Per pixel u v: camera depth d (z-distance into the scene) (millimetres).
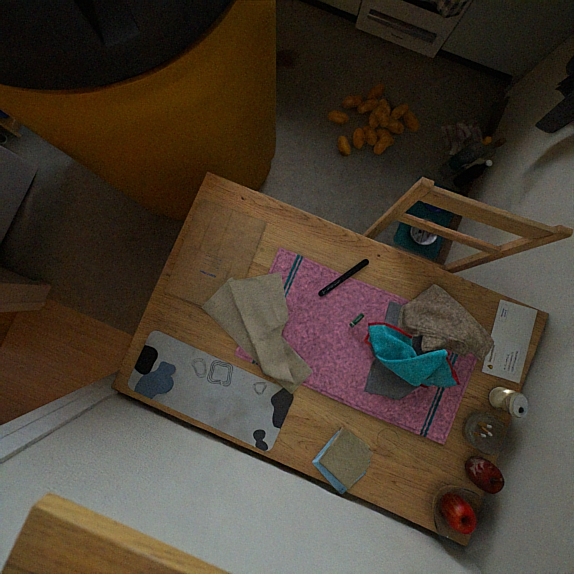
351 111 1643
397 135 1634
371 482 796
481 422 794
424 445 802
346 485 786
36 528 247
